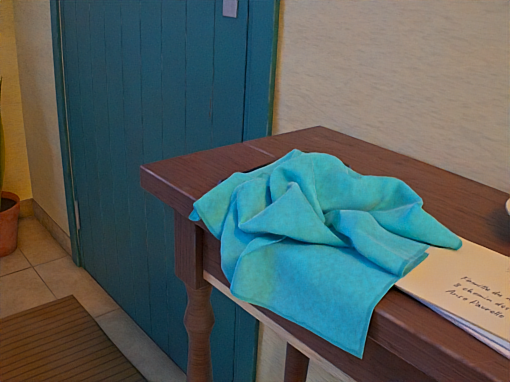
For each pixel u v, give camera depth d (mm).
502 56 555
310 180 445
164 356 1445
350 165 619
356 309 371
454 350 322
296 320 413
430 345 331
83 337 1484
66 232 1887
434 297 364
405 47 649
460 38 588
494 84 570
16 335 1466
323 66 763
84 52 1403
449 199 541
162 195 562
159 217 1276
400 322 348
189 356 686
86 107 1474
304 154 465
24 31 1774
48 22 1571
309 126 815
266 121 868
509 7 534
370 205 466
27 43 1773
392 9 649
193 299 640
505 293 370
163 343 1444
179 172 573
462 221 494
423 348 336
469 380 312
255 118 888
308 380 970
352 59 719
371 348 426
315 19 752
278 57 830
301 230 416
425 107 648
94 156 1509
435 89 631
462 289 374
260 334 1057
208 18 945
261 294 438
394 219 437
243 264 435
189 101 1056
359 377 445
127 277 1529
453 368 320
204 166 593
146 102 1194
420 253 408
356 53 711
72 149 1638
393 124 693
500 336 325
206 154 629
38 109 1825
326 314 392
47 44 1617
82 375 1343
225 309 1139
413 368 395
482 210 520
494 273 396
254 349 1067
